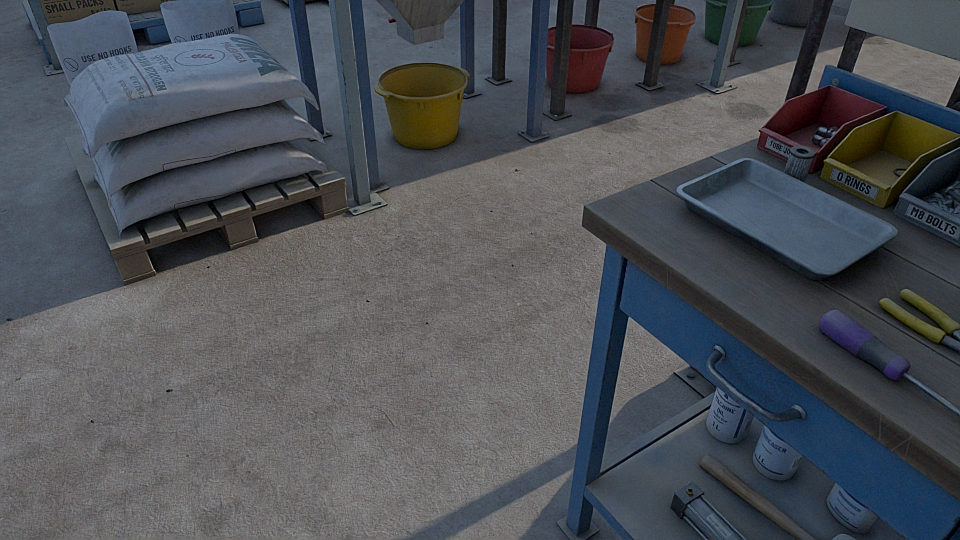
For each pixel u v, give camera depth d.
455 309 2.165
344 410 1.845
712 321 0.948
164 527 1.575
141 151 2.123
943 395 0.755
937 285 0.904
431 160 2.907
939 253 0.959
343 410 1.845
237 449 1.745
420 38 2.739
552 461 1.718
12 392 1.892
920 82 3.556
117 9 3.905
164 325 2.105
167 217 2.307
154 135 2.150
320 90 3.463
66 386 1.910
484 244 2.437
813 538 1.301
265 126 2.311
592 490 1.422
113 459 1.720
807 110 1.224
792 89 1.363
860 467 0.822
